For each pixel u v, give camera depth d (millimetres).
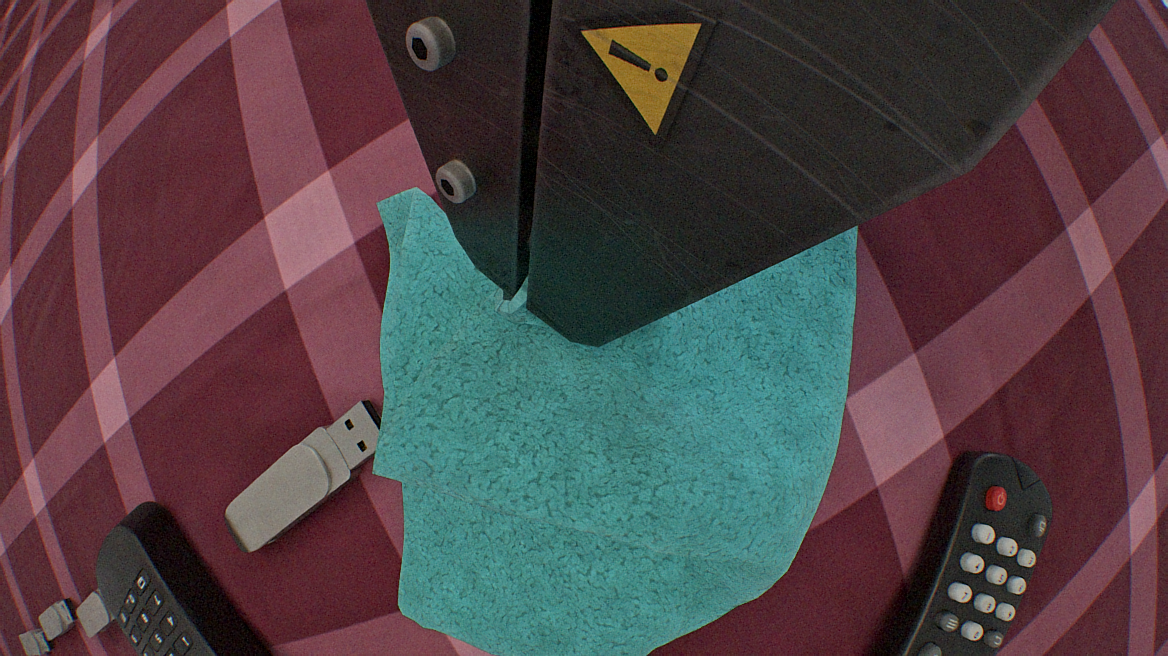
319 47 111
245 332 108
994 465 79
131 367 113
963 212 92
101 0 136
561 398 75
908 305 93
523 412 72
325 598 103
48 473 120
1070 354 85
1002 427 88
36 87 141
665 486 66
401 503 102
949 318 91
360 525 103
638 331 80
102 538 114
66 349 119
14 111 144
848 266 86
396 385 81
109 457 114
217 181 112
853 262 86
